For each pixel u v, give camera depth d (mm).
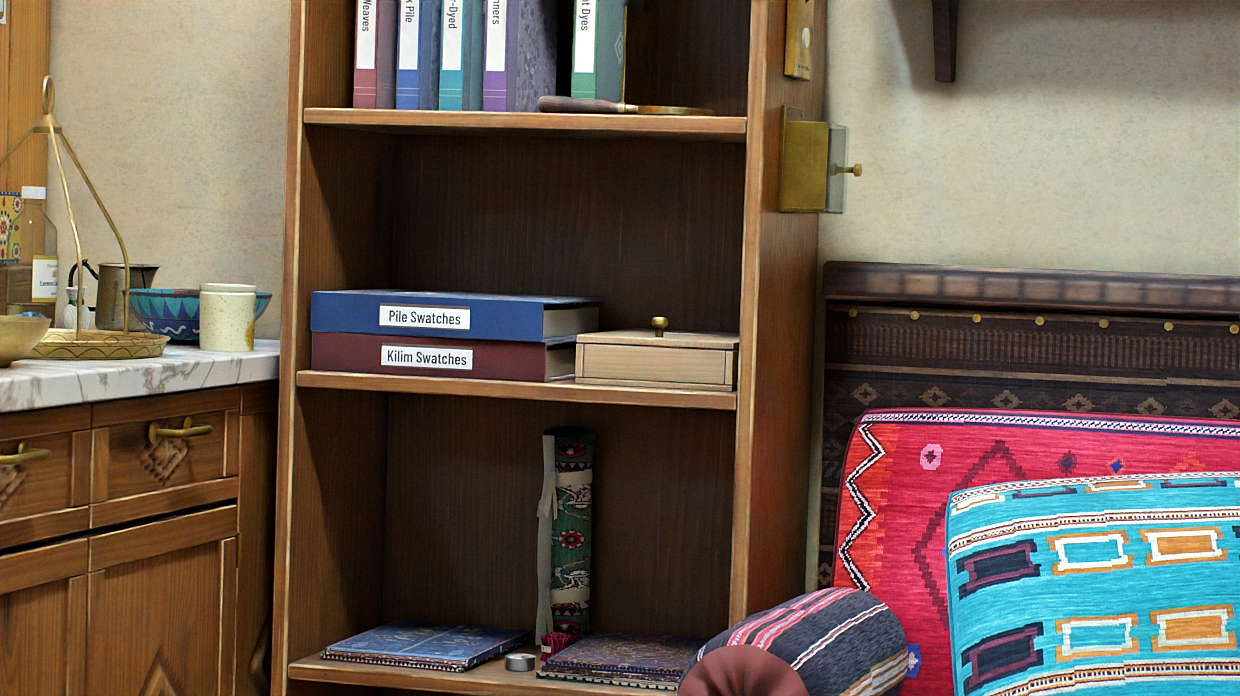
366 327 3243
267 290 3619
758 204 3069
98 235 3689
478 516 3528
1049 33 3302
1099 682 2854
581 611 3426
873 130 3370
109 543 2910
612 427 3470
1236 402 3208
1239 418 3208
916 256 3360
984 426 3229
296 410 3257
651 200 3443
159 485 3039
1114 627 2895
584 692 3156
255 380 3223
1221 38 3242
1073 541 2969
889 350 3327
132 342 3021
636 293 3454
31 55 3647
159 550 3032
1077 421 3212
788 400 3261
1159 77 3265
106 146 3680
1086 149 3294
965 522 3054
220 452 3196
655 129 3105
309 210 3267
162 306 3355
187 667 3135
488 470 3522
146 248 3669
